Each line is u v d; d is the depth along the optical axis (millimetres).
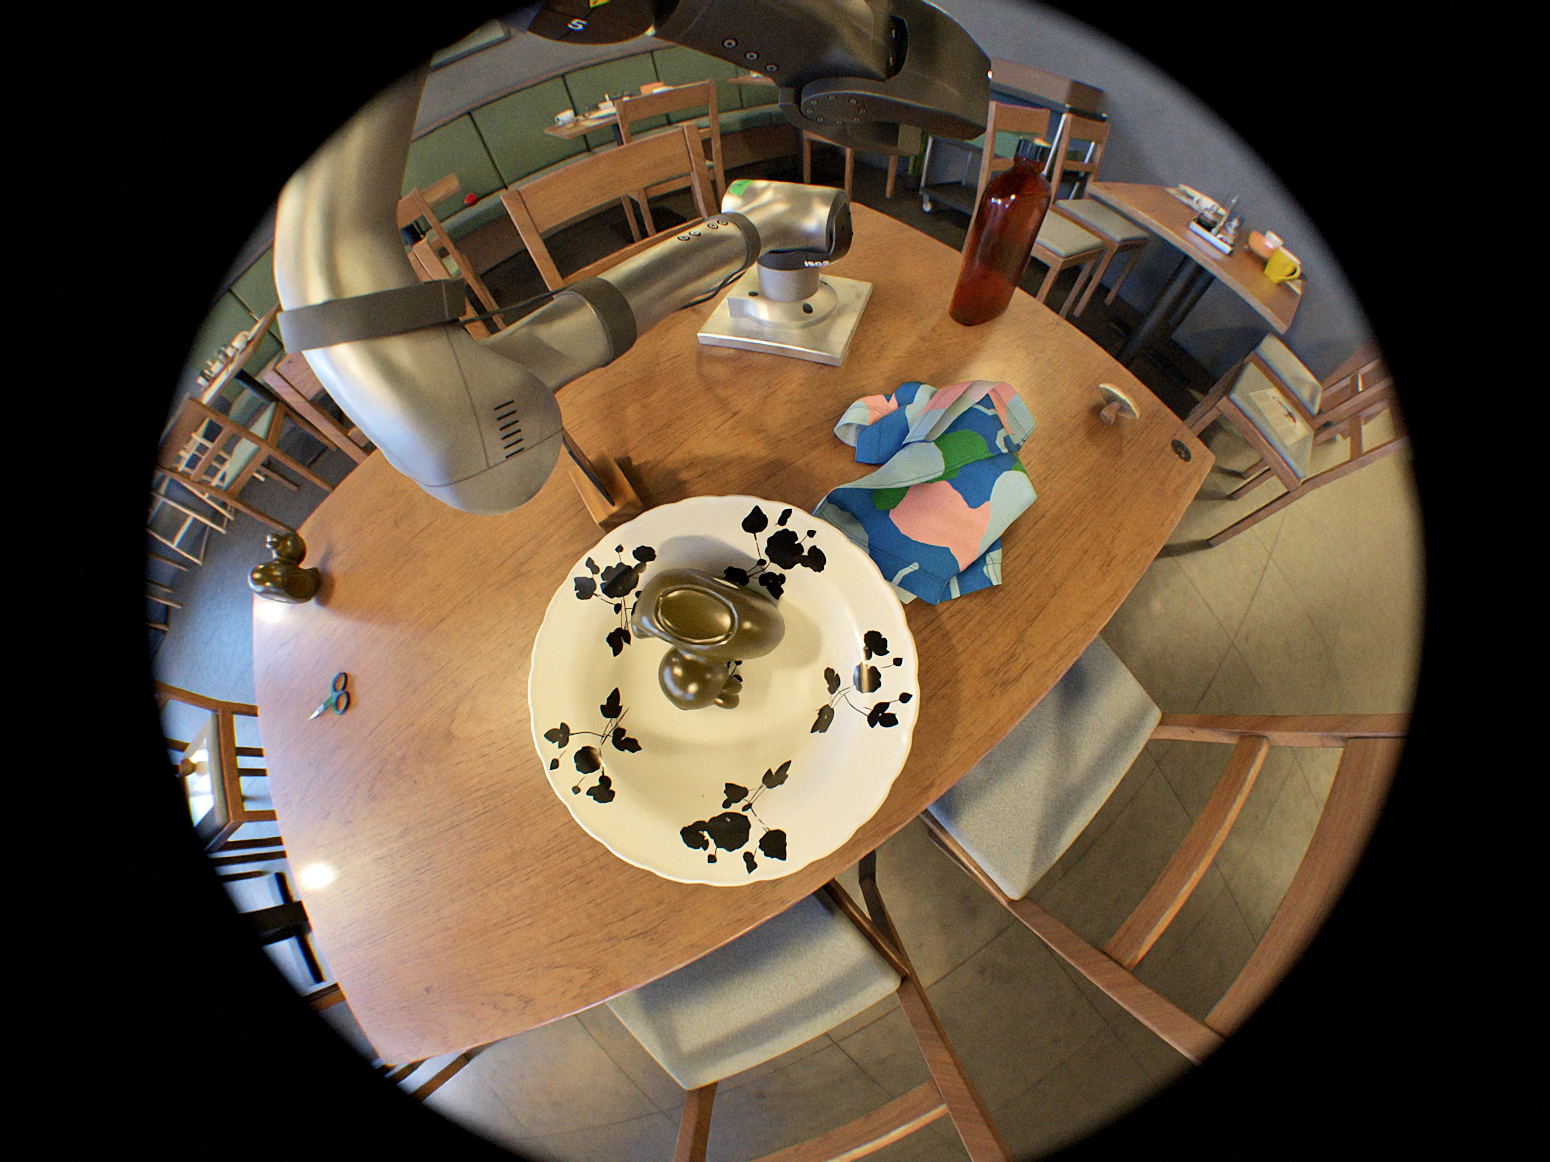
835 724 228
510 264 1867
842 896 469
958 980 706
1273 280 570
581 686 231
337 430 524
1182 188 799
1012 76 884
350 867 216
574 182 501
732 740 251
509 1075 570
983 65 118
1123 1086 467
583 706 227
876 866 834
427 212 825
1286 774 761
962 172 1786
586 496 306
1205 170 762
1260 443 737
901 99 128
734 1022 378
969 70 118
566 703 223
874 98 129
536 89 1177
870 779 202
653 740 248
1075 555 296
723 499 260
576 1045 642
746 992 396
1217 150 651
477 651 288
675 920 219
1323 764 737
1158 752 863
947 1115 530
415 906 210
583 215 1857
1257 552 1050
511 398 128
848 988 394
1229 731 364
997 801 475
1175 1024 145
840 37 98
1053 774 480
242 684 1014
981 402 301
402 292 74
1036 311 410
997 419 300
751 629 211
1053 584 288
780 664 267
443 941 201
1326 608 941
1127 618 1004
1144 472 323
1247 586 1007
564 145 1572
